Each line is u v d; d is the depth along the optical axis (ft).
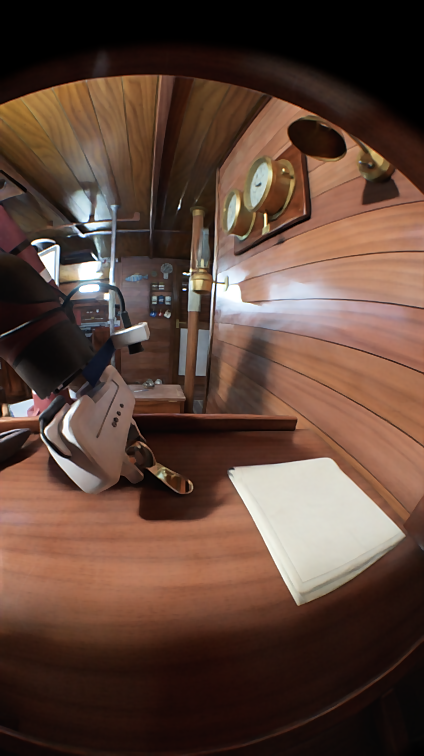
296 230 1.230
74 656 0.359
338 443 1.220
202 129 1.257
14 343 0.604
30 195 2.659
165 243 7.544
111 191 3.282
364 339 0.928
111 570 0.592
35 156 1.416
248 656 0.376
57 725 0.193
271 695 0.276
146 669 0.355
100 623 0.448
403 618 0.334
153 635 0.434
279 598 0.510
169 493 0.901
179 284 10.038
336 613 0.433
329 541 0.651
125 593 0.532
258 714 0.239
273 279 1.757
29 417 1.243
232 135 1.307
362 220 0.628
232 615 0.480
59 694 0.265
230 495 0.898
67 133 1.091
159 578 0.581
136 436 1.103
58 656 0.350
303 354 1.523
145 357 11.729
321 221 0.939
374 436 0.932
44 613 0.443
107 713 0.247
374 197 0.456
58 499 0.827
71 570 0.575
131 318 10.680
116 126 1.151
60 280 12.174
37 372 0.668
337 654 0.325
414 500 0.654
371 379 0.926
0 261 0.492
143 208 4.390
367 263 0.742
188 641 0.422
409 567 0.484
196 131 1.317
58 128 0.922
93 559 0.618
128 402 1.091
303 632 0.408
